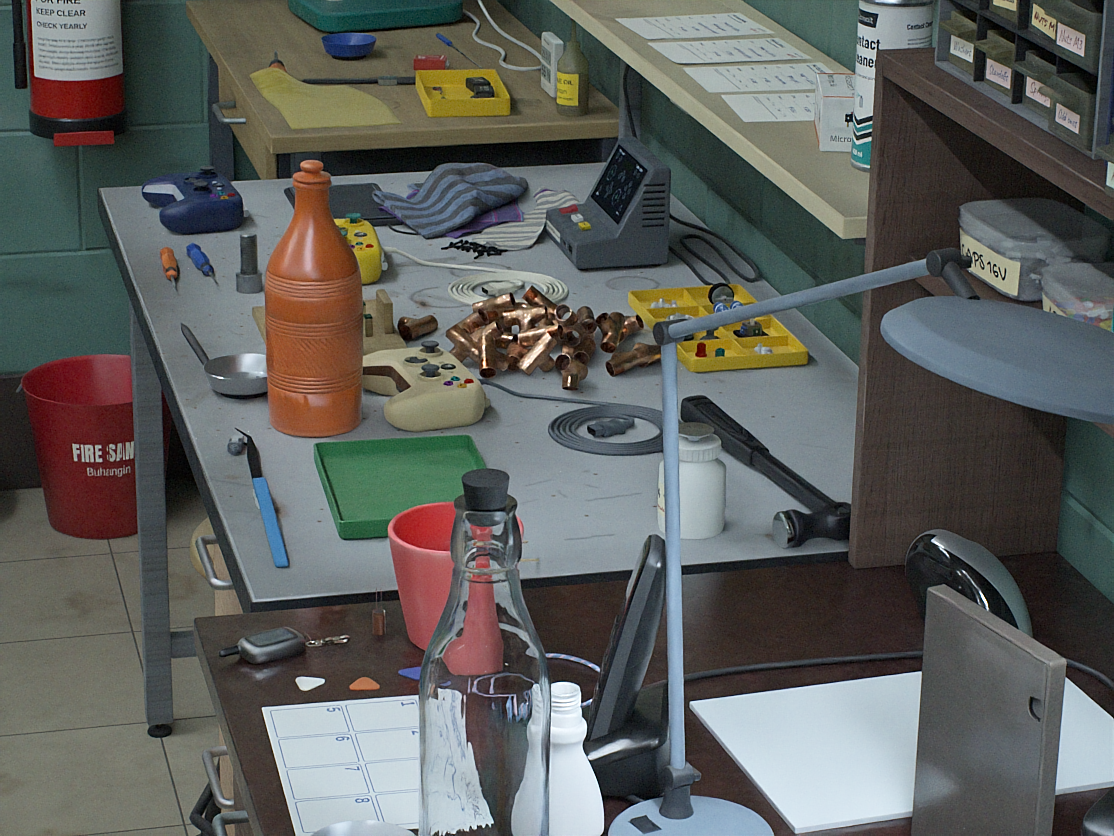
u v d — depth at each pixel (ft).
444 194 11.187
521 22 14.021
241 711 6.955
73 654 13.051
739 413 9.070
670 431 6.110
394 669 7.199
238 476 8.470
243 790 6.665
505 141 11.969
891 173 7.482
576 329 9.481
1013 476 7.892
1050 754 5.901
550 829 6.320
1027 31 6.717
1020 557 7.968
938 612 6.158
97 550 14.230
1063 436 7.889
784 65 9.411
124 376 14.747
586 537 8.059
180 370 9.382
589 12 10.199
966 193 7.558
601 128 12.057
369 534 8.015
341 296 8.660
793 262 10.179
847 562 7.913
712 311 10.014
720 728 6.872
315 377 8.711
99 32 13.738
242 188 11.550
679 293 10.176
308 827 6.385
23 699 12.592
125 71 14.380
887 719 6.933
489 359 9.331
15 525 14.526
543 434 8.857
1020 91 6.789
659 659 7.283
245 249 10.151
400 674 7.170
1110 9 6.239
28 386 14.412
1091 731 6.887
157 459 11.809
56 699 12.598
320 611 7.536
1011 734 5.980
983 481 7.873
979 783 6.115
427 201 11.233
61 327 14.755
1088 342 4.871
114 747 12.160
